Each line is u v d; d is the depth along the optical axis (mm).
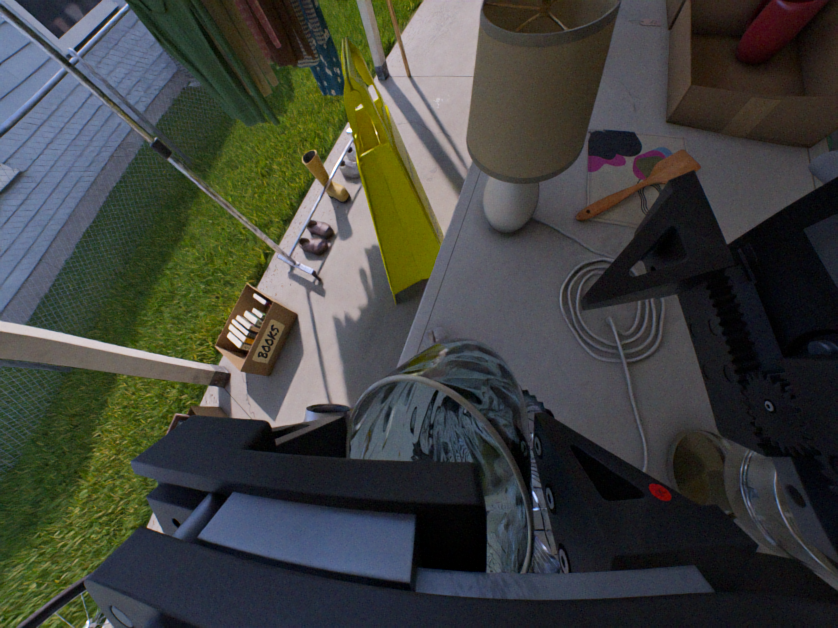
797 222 54
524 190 390
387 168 644
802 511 61
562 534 64
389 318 1313
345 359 1303
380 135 752
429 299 481
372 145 776
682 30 474
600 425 336
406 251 990
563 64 204
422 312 476
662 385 328
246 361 1229
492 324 431
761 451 62
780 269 61
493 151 300
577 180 478
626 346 359
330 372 1302
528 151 275
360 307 1388
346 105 495
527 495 60
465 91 1783
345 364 1293
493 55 230
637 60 542
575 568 56
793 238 56
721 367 75
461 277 478
